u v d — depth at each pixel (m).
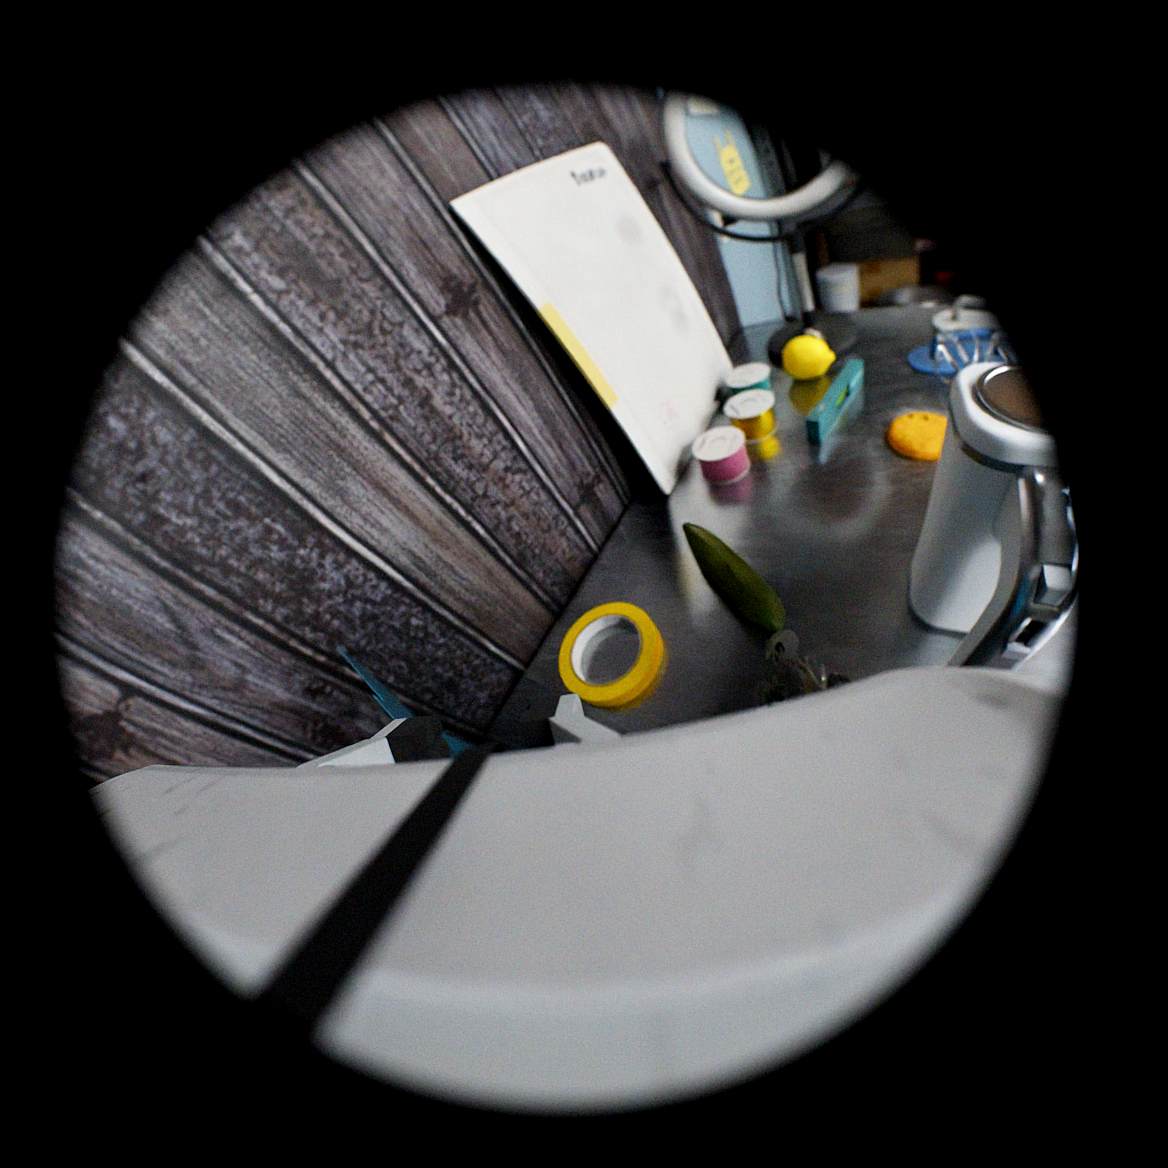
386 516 0.295
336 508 0.265
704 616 0.343
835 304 0.862
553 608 0.464
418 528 0.318
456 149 0.227
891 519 0.283
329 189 0.180
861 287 0.918
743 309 0.674
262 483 0.222
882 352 0.392
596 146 0.311
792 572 0.315
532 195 0.281
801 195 0.321
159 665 0.190
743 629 0.314
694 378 0.468
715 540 0.346
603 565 0.455
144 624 0.180
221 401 0.188
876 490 0.305
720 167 0.512
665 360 0.427
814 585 0.297
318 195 0.177
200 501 0.195
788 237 0.365
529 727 0.089
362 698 0.312
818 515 0.330
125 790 0.053
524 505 0.393
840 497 0.325
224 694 0.227
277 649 0.252
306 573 0.259
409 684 0.344
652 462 0.435
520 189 0.272
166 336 0.150
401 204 0.219
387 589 0.310
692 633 0.340
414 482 0.304
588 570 0.472
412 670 0.344
